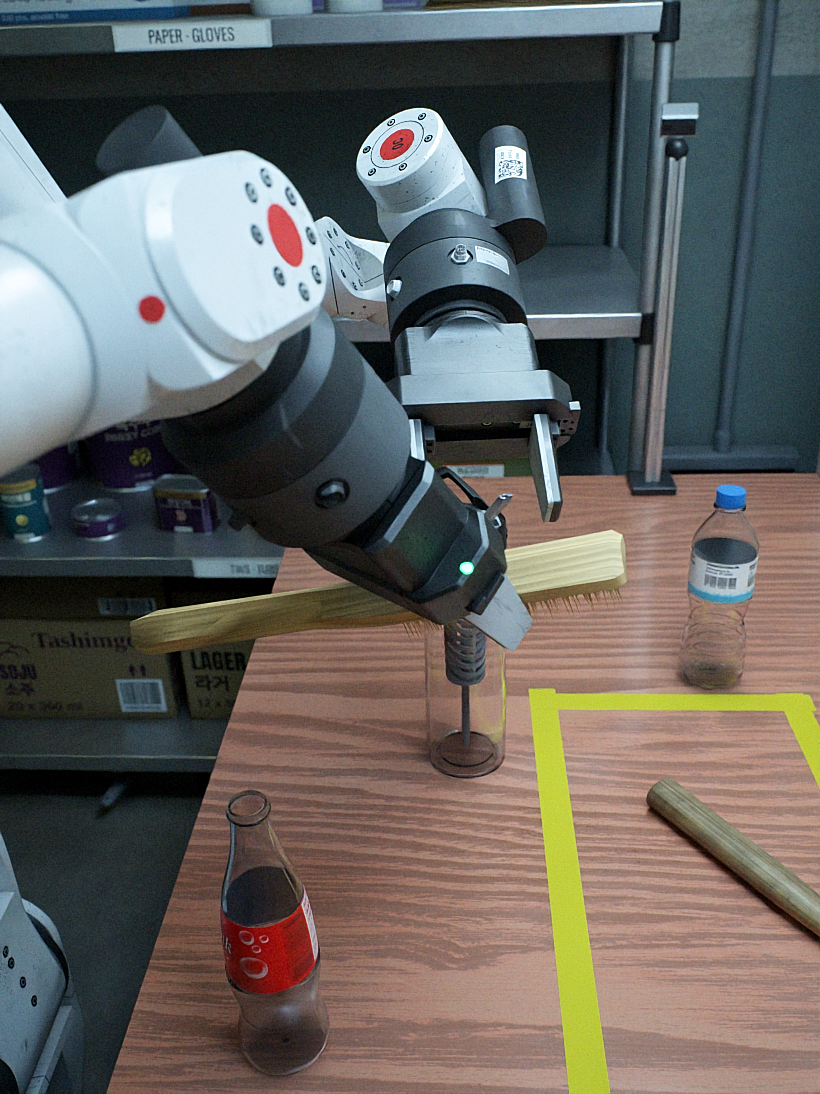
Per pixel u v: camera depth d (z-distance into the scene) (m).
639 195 1.815
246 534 1.743
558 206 1.832
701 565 0.979
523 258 0.699
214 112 1.795
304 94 1.773
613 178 1.771
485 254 0.655
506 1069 0.681
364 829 0.881
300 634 1.153
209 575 1.685
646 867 0.832
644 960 0.753
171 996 0.740
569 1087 0.668
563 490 1.458
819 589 1.199
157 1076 0.685
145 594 1.834
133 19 1.376
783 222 1.821
